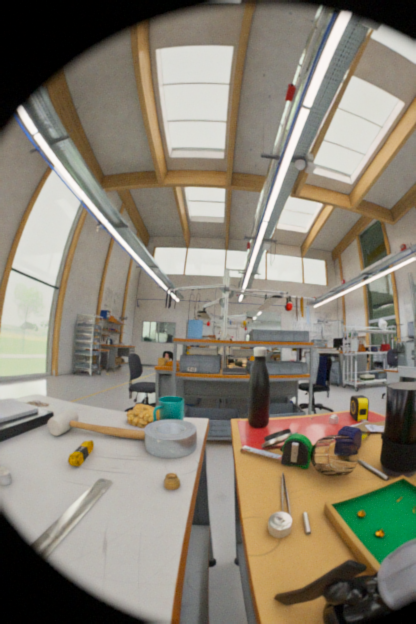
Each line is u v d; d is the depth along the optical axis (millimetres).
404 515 165
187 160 4485
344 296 9538
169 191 6519
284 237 9604
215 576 433
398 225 5757
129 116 2865
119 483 239
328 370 2749
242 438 502
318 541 162
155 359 8350
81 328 4684
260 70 2278
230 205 6967
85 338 4341
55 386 2706
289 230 9068
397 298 6033
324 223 7704
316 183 5333
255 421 576
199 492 554
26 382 2375
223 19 1081
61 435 322
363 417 591
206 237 9521
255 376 602
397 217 5636
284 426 596
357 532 160
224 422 1742
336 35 490
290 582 104
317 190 5413
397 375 2511
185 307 8897
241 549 501
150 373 6149
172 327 12940
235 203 7420
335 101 2531
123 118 2863
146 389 2249
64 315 3923
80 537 103
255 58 2009
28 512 86
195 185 4842
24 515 76
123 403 2692
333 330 9955
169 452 361
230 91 2741
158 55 1662
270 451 431
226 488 1113
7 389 1717
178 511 210
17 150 1294
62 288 3731
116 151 3705
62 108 1706
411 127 2605
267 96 2879
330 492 264
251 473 335
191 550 397
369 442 434
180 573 111
